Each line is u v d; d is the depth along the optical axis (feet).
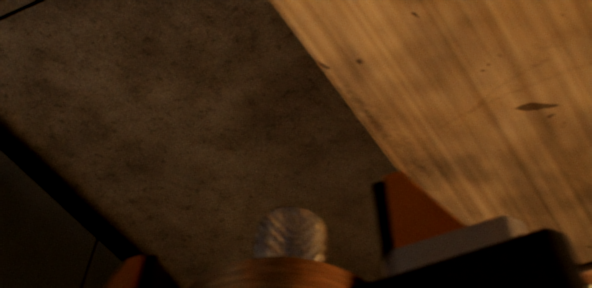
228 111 5.438
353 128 5.399
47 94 5.541
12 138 5.871
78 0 4.990
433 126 1.031
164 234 6.366
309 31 0.959
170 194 6.051
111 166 5.932
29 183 5.578
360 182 5.721
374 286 0.347
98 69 5.338
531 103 0.988
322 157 5.608
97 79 5.396
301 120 5.410
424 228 0.441
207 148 5.689
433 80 0.984
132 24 5.061
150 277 0.506
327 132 5.451
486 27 0.925
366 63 0.980
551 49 0.933
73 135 5.771
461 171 1.076
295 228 0.517
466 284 0.319
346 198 5.844
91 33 5.147
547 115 0.997
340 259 6.298
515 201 1.100
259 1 4.834
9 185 5.443
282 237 0.512
